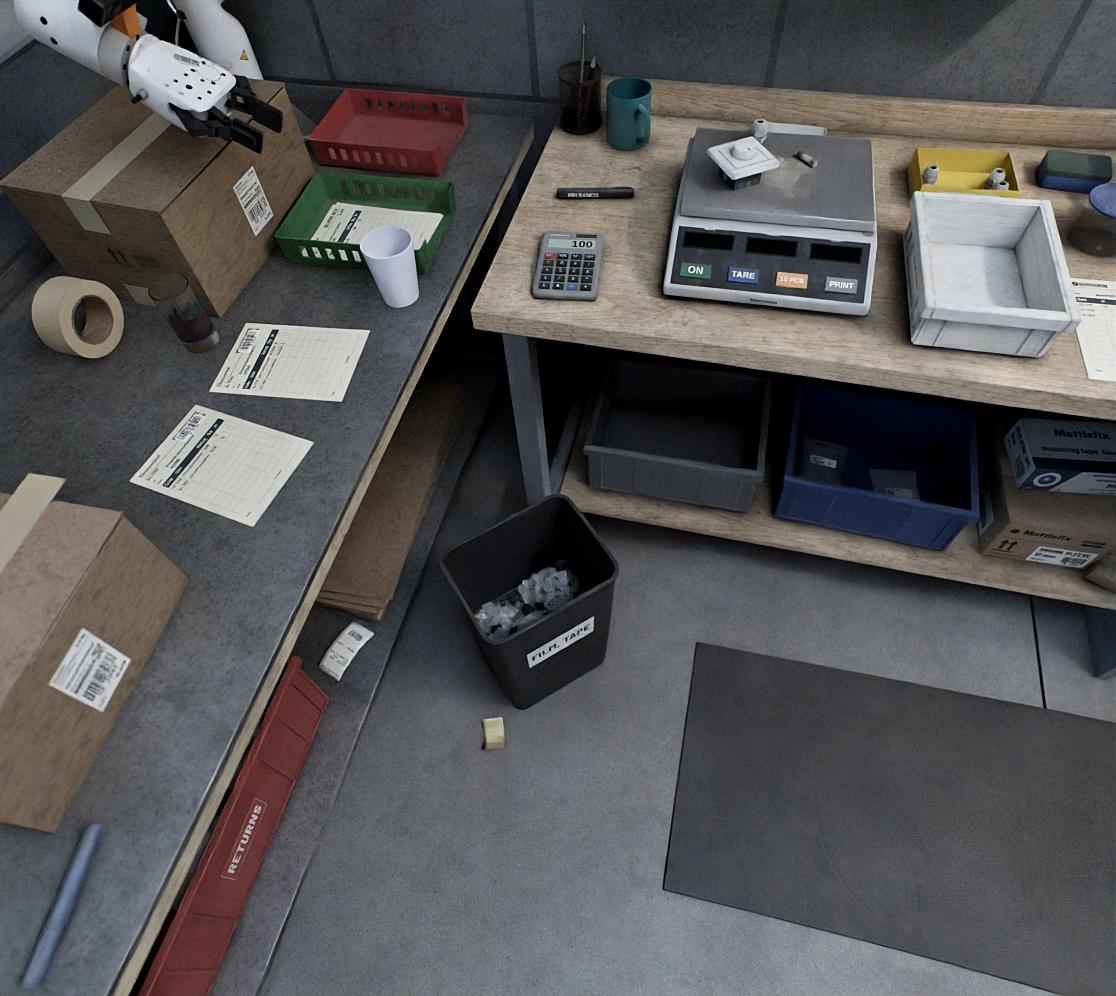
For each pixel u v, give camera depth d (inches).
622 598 71.12
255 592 34.35
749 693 64.99
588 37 51.85
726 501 65.67
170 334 44.83
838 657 66.60
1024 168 48.42
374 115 57.67
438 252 47.90
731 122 53.45
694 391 70.07
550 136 53.65
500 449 82.23
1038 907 54.74
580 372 77.14
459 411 71.75
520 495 78.57
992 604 68.68
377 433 39.45
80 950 26.45
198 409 41.12
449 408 71.26
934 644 66.79
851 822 58.61
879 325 40.97
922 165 48.48
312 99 61.43
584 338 43.01
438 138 55.45
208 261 43.27
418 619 70.99
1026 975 52.50
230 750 30.49
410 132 56.15
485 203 50.68
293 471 38.30
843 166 43.40
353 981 54.48
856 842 57.78
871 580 70.76
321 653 60.24
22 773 26.72
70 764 28.93
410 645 69.51
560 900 56.77
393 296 44.07
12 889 27.71
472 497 78.75
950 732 62.14
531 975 54.10
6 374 43.58
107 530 29.31
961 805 58.89
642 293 43.45
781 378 74.75
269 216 47.60
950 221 42.81
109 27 35.23
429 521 67.00
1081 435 59.23
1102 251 43.43
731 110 52.79
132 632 31.38
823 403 67.27
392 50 56.19
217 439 39.80
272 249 48.73
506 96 57.06
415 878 58.18
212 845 44.26
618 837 59.11
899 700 63.90
